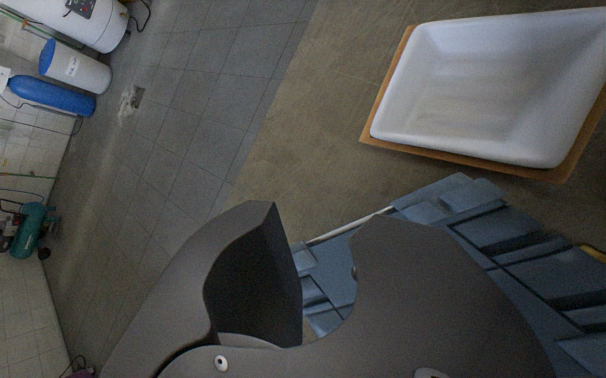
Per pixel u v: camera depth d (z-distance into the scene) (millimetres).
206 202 1281
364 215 236
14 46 2357
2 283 2397
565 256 106
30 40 2417
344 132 262
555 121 149
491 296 51
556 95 154
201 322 65
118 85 2319
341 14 289
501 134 174
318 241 178
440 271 59
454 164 201
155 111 1788
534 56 171
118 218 1857
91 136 2537
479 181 127
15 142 2662
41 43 2481
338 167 260
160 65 1864
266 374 50
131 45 2291
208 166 1321
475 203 125
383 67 249
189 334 64
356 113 258
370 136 220
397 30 246
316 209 267
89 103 2560
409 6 243
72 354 1941
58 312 2269
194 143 1433
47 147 2889
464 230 127
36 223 2519
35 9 1910
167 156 1586
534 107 163
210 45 1503
